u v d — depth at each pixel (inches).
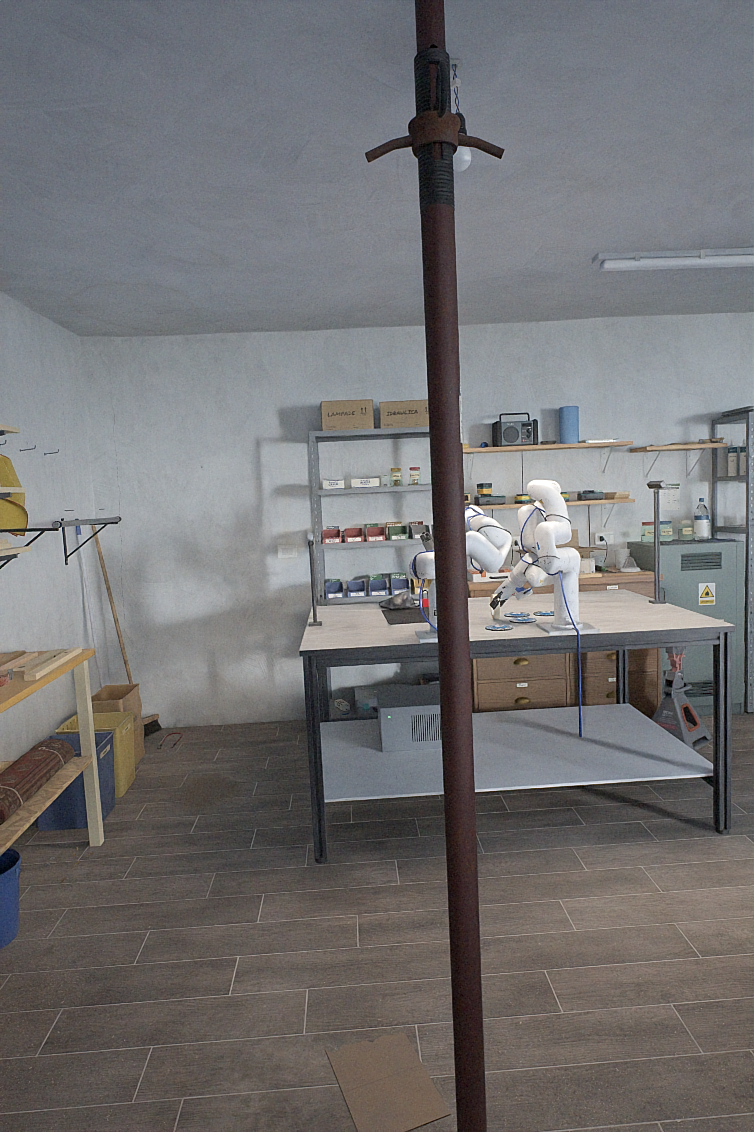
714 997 76.59
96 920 96.48
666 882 99.08
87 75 68.60
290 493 174.93
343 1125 63.11
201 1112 65.17
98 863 112.02
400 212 103.77
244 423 172.81
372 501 176.19
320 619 131.26
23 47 63.97
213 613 176.80
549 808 123.77
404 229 110.33
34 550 138.87
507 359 174.26
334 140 82.76
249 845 115.56
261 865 109.00
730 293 157.86
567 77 72.48
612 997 77.32
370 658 106.43
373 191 96.36
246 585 176.59
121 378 170.19
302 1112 64.66
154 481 173.00
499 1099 65.03
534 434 168.53
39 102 73.04
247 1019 76.63
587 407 176.41
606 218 110.01
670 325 175.54
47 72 67.94
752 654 167.29
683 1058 68.67
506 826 117.89
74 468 161.71
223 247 114.41
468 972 51.38
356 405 161.03
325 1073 68.92
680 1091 64.97
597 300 157.83
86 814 124.14
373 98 74.71
